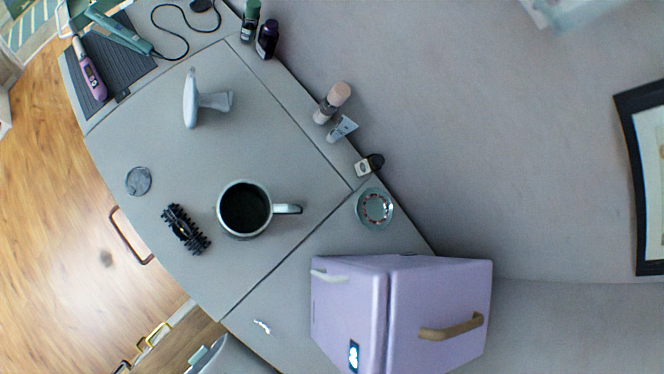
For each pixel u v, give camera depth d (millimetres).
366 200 556
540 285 411
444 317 310
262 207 476
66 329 668
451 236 576
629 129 132
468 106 328
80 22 288
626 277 222
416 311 292
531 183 322
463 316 325
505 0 179
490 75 267
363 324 286
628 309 190
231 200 454
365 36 363
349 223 559
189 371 466
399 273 289
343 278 332
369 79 431
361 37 370
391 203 587
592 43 131
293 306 487
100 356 741
